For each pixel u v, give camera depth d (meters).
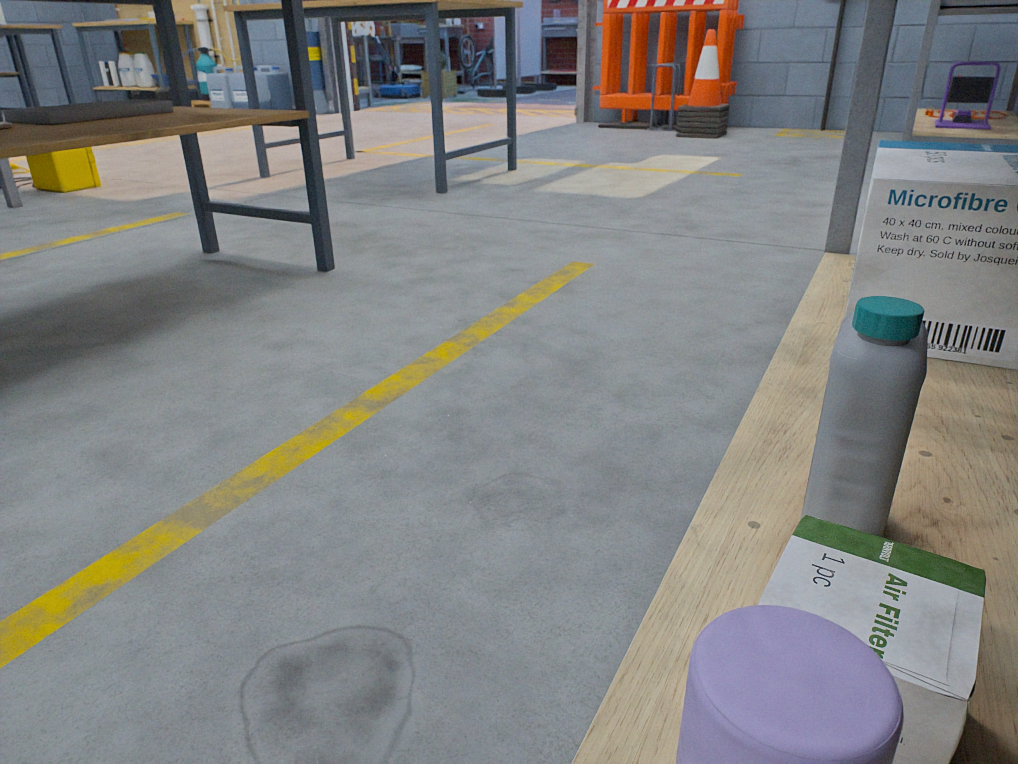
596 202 3.065
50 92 8.249
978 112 4.281
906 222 0.880
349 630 0.849
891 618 0.380
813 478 0.551
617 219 2.768
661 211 2.884
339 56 4.078
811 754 0.200
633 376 1.477
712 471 1.148
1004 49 4.645
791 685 0.220
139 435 1.286
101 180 3.787
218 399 1.412
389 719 0.737
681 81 5.629
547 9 10.895
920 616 0.381
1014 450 0.721
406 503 1.082
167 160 4.419
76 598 0.906
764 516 0.628
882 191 0.879
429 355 1.592
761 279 2.053
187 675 0.793
